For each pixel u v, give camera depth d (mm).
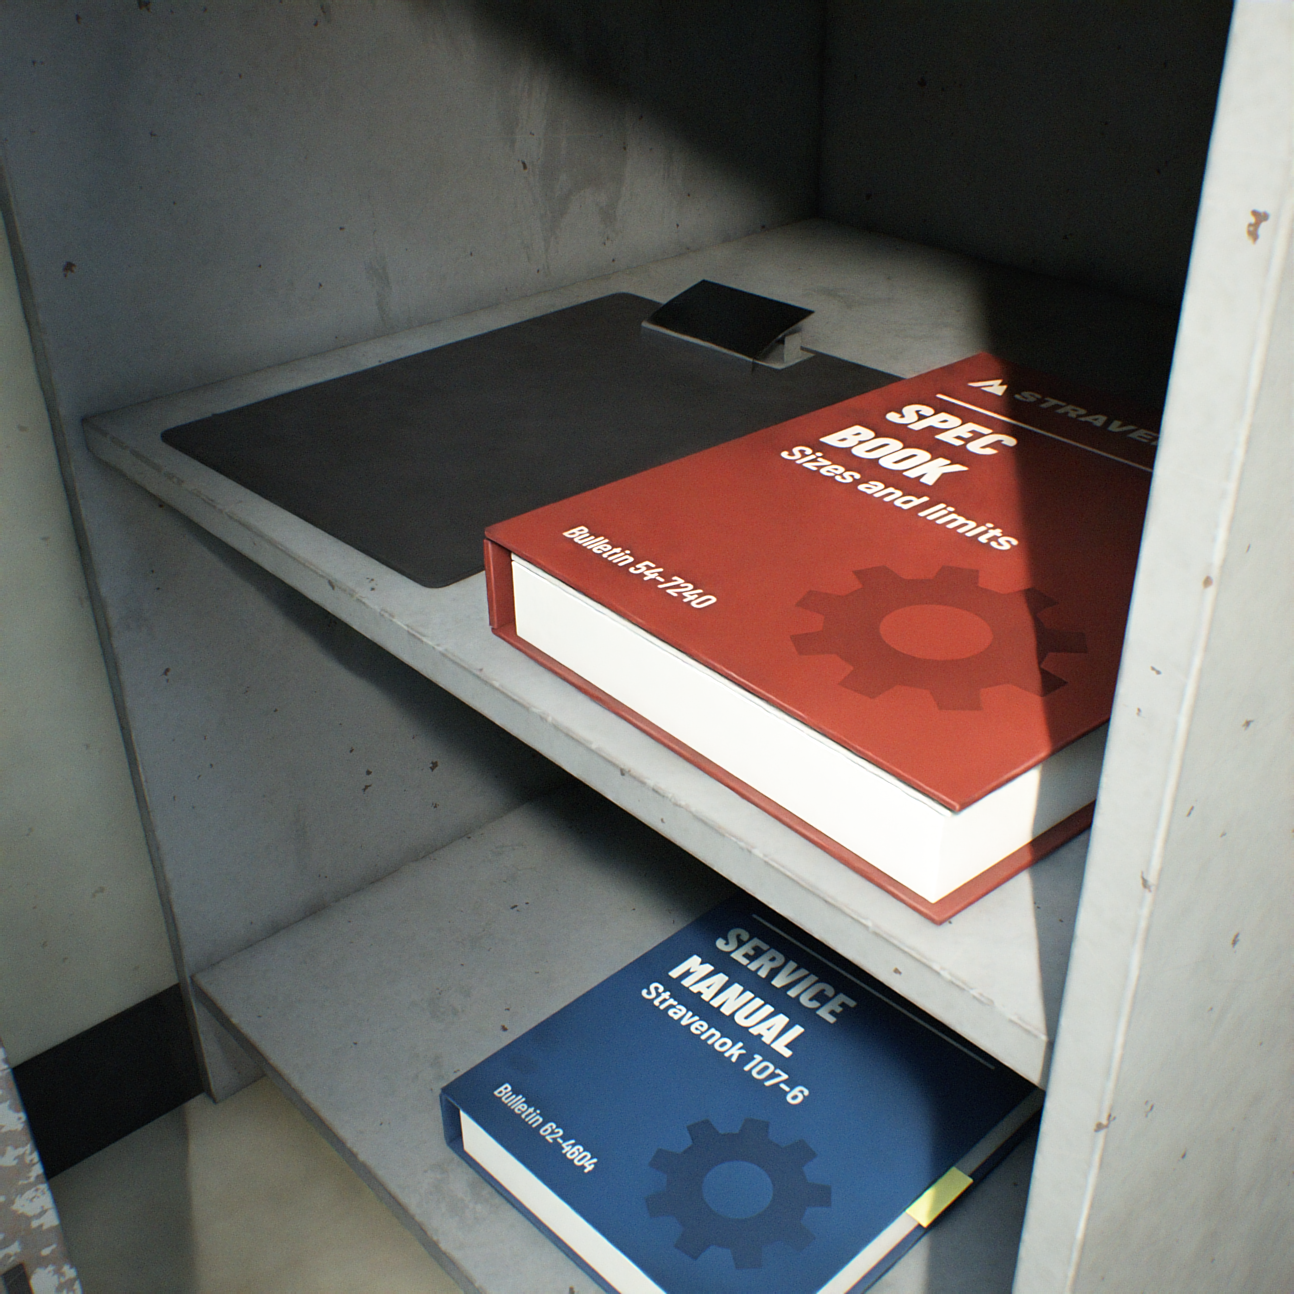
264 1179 977
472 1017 936
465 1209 812
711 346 828
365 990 958
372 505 678
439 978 966
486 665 563
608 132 941
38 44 700
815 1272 723
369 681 980
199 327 807
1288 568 320
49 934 911
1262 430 286
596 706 538
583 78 913
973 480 590
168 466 726
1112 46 879
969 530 552
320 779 984
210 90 762
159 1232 943
